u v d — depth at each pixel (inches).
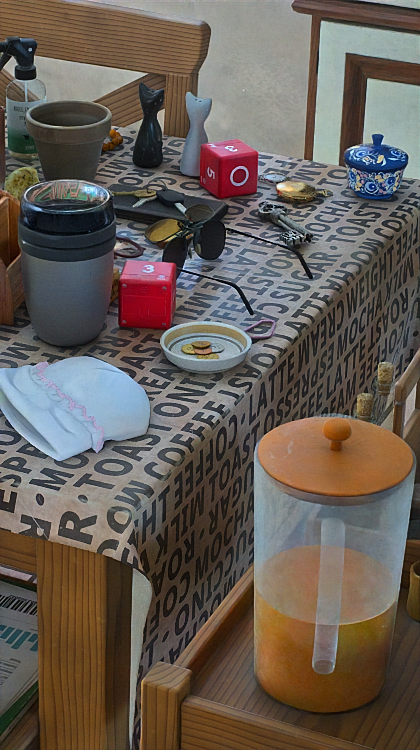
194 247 85.80
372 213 93.06
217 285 84.51
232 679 60.15
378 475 55.27
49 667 73.99
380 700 59.35
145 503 67.12
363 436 57.36
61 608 72.38
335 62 146.22
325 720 58.32
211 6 169.30
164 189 92.73
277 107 170.76
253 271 86.09
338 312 84.38
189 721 57.78
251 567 64.71
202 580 74.60
